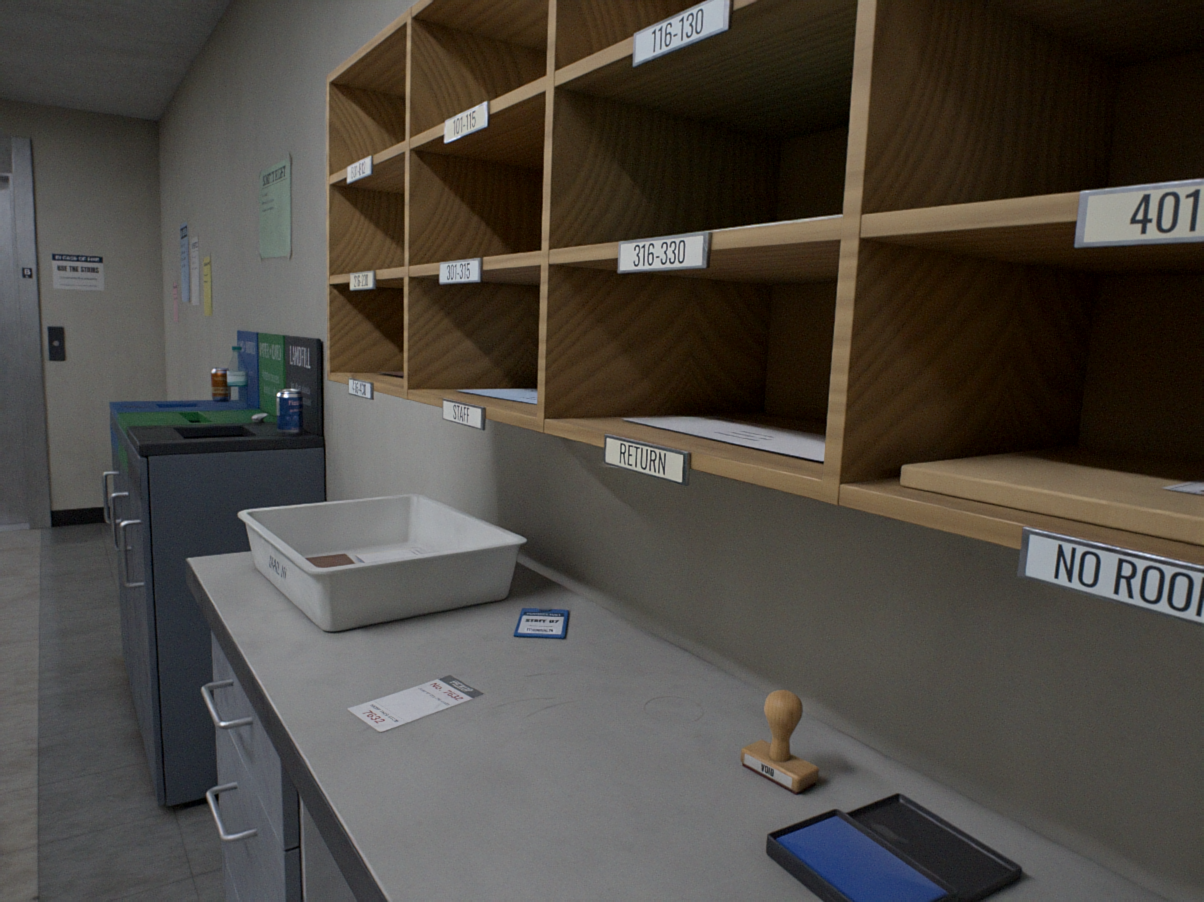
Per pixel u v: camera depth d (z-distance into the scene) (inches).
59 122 179.88
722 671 35.48
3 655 118.23
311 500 85.66
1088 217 12.59
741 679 34.76
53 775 88.11
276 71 96.07
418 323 36.88
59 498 190.49
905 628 28.25
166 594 78.90
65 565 161.93
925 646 27.62
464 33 36.11
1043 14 18.16
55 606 139.12
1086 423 22.58
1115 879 22.16
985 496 15.50
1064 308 21.34
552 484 47.60
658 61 22.72
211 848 77.38
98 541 180.06
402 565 39.11
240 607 40.83
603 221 27.26
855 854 22.15
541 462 48.53
